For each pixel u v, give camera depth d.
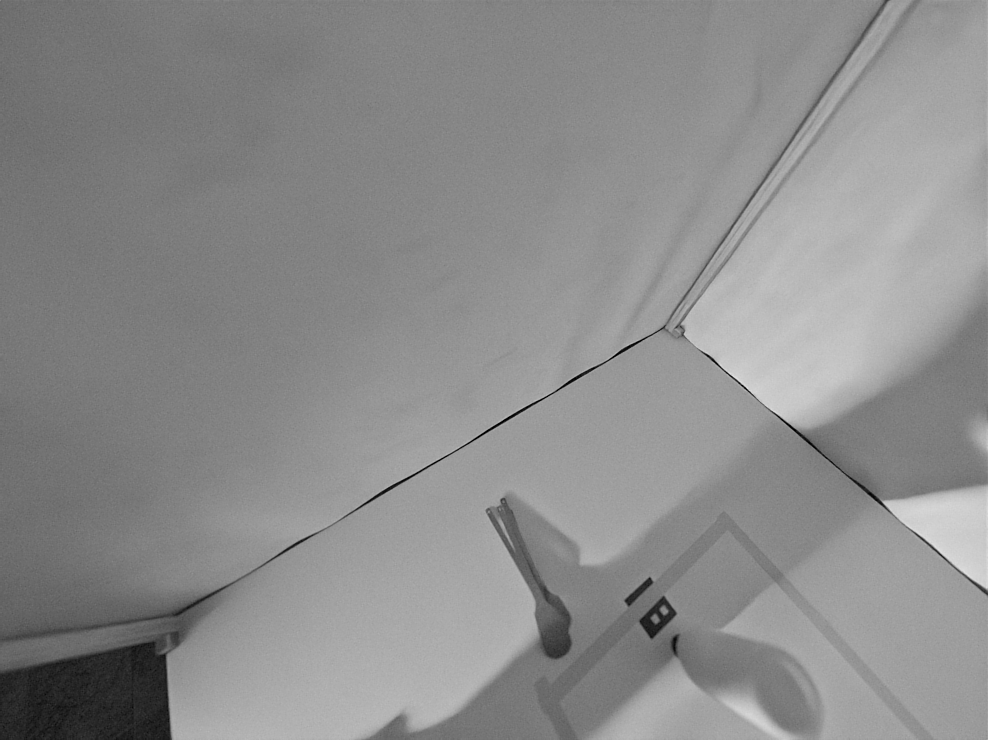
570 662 0.468
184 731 0.428
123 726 0.942
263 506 0.399
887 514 0.578
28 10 0.106
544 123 0.237
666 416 0.675
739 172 0.446
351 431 0.393
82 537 0.282
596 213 0.340
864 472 0.588
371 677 0.458
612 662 0.469
